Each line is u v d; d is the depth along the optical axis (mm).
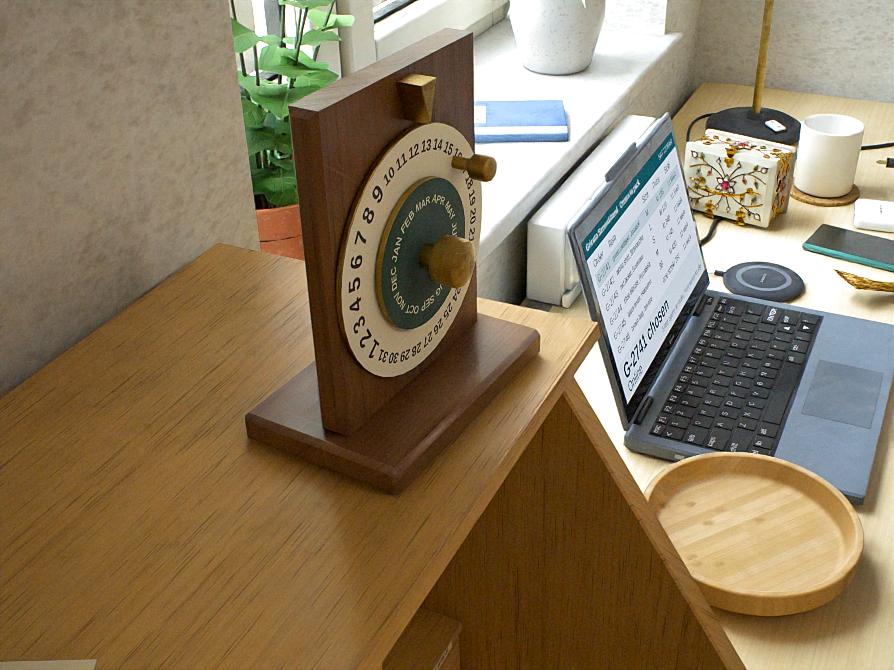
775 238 1404
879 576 888
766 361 1130
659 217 1130
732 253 1372
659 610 667
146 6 636
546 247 1238
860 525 888
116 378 578
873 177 1557
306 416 517
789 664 814
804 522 921
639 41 1686
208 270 679
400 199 479
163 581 448
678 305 1161
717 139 1450
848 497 955
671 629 671
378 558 456
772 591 855
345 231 455
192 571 453
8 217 574
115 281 662
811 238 1380
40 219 595
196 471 509
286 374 577
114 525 479
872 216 1414
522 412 542
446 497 488
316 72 933
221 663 411
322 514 481
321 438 502
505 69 1589
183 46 673
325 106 425
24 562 460
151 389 568
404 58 473
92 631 426
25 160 577
